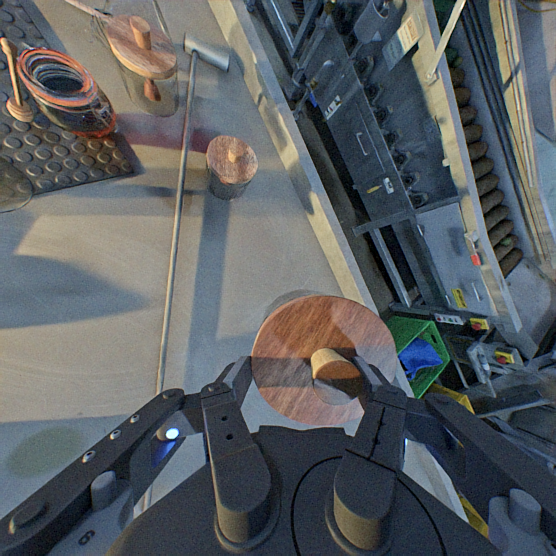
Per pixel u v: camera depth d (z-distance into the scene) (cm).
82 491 5.3
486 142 135.2
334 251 57.1
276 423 53.8
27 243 35.5
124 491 6.0
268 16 132.9
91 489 5.5
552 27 132.4
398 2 82.3
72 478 5.7
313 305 14.0
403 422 7.5
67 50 38.2
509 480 5.6
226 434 6.6
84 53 39.2
